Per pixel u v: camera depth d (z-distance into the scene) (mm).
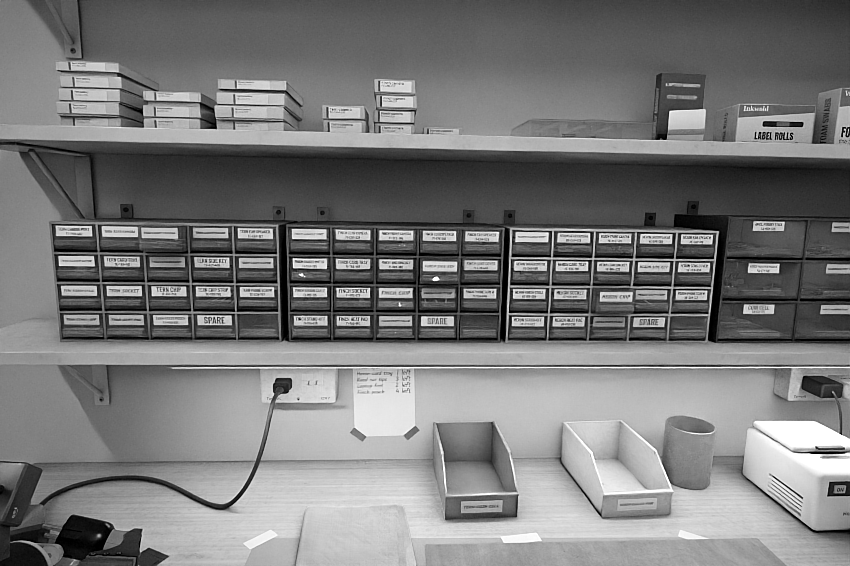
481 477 874
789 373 926
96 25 808
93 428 907
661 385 951
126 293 725
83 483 834
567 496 829
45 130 641
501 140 672
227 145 665
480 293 752
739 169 897
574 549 700
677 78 790
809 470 750
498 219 888
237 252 737
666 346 760
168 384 902
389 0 825
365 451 940
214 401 911
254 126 693
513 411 943
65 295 721
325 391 881
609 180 888
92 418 904
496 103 858
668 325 775
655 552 697
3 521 382
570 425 925
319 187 864
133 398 902
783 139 770
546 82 857
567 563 673
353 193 868
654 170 889
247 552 686
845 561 688
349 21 827
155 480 845
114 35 812
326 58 833
